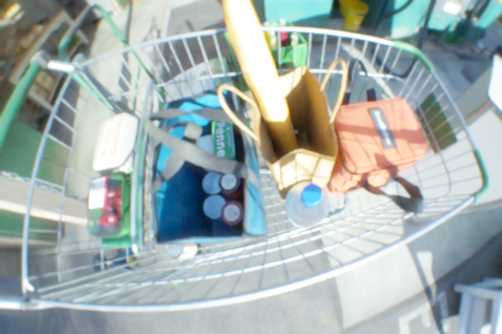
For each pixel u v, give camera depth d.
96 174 1.314
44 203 0.465
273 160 0.448
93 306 0.165
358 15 1.259
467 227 0.931
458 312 0.738
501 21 2.051
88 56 2.070
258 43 0.252
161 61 1.695
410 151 0.323
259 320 0.919
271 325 0.903
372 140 0.343
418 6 1.077
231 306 0.957
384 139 0.337
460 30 1.362
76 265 1.072
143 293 0.999
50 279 1.028
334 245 0.299
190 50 1.699
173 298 0.986
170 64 1.654
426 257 0.923
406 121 0.340
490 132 0.358
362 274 0.953
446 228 0.961
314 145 0.535
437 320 0.757
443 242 0.934
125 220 0.347
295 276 0.991
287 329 0.887
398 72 1.425
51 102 1.831
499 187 0.394
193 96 0.412
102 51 2.027
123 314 0.946
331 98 1.356
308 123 0.552
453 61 1.485
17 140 0.827
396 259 0.953
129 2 2.717
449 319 0.737
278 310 0.932
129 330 0.906
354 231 1.042
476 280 0.785
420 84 1.369
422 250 0.943
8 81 0.932
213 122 0.494
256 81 0.307
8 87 1.004
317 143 0.489
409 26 1.312
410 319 0.802
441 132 0.329
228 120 0.340
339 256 1.004
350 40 1.597
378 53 1.519
